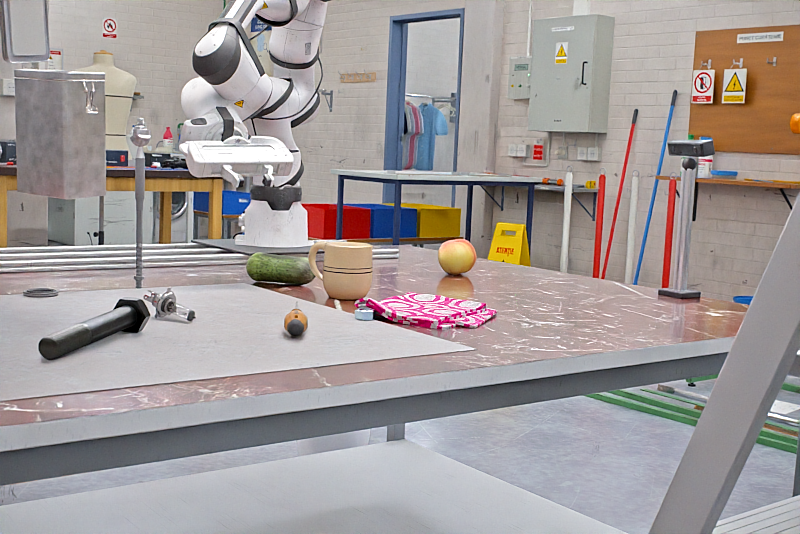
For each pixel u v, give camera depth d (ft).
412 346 4.656
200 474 8.162
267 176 6.206
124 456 3.426
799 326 2.820
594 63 21.995
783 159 19.172
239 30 6.404
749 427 2.943
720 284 20.368
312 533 7.042
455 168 26.512
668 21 21.106
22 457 3.222
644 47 21.617
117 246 7.620
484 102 25.147
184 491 7.756
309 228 22.408
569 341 4.965
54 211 25.411
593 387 4.763
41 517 7.101
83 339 4.209
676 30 20.959
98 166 5.065
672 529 3.160
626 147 22.103
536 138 24.213
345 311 5.552
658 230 21.517
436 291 6.463
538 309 5.917
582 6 22.754
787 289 2.841
